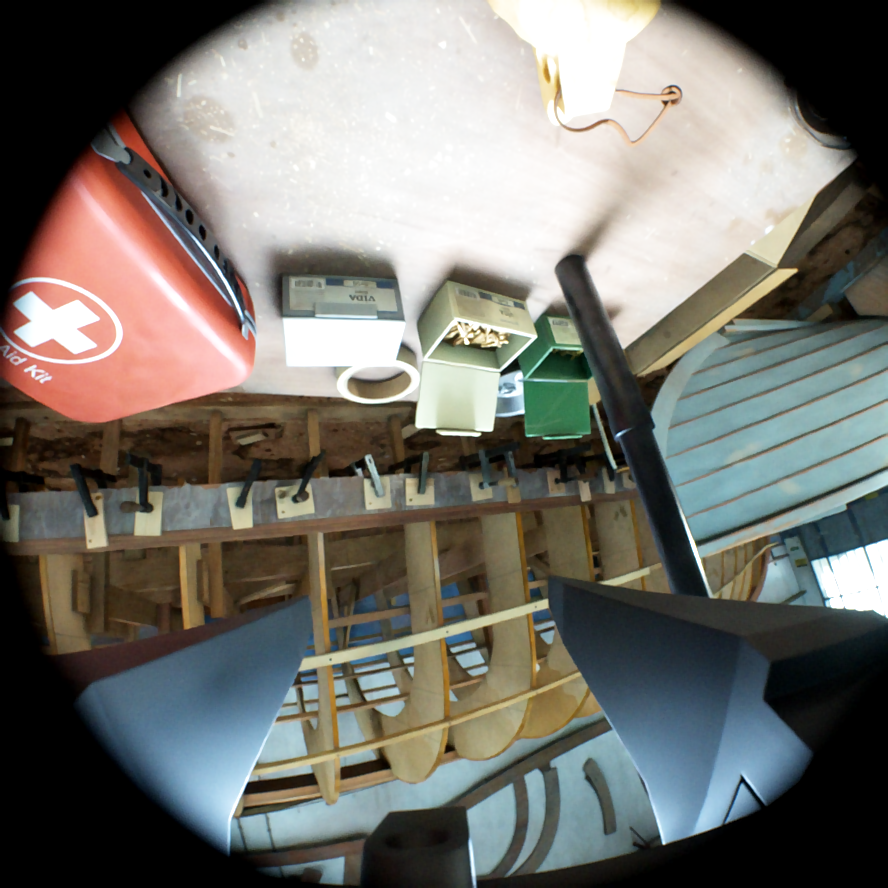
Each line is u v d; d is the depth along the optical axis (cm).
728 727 5.5
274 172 25.9
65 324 22.6
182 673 6.4
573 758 531.2
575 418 53.7
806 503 94.2
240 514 121.2
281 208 28.5
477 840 434.8
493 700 202.9
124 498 109.3
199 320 26.1
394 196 29.8
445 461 312.4
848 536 867.9
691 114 27.2
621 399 33.6
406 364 46.4
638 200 34.3
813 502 91.7
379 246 33.8
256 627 8.8
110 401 30.7
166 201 19.8
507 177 30.2
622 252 40.1
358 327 35.1
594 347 35.9
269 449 233.9
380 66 21.4
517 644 183.2
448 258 36.6
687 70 24.0
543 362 52.9
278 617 9.8
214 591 151.7
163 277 22.4
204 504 118.8
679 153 30.4
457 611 550.6
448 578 357.0
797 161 32.0
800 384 113.8
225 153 23.8
